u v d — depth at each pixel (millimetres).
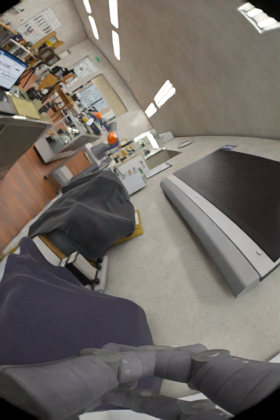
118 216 746
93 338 208
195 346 59
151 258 605
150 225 820
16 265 319
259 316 192
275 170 415
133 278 557
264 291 235
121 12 737
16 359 85
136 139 2389
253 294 253
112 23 1187
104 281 604
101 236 551
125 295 499
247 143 981
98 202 829
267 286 239
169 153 2474
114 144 2073
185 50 901
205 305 319
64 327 206
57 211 604
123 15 807
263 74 418
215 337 222
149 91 2804
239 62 522
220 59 662
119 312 289
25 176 1656
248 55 384
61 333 191
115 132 2117
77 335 201
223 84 905
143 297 455
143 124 4704
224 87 926
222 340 203
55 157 2318
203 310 309
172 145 2546
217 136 1614
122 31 1315
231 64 613
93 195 862
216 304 302
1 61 233
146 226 833
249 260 268
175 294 405
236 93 845
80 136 2196
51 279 334
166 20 585
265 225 300
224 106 1140
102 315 268
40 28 1097
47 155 2125
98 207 775
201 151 1422
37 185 1848
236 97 884
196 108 1690
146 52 1518
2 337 110
